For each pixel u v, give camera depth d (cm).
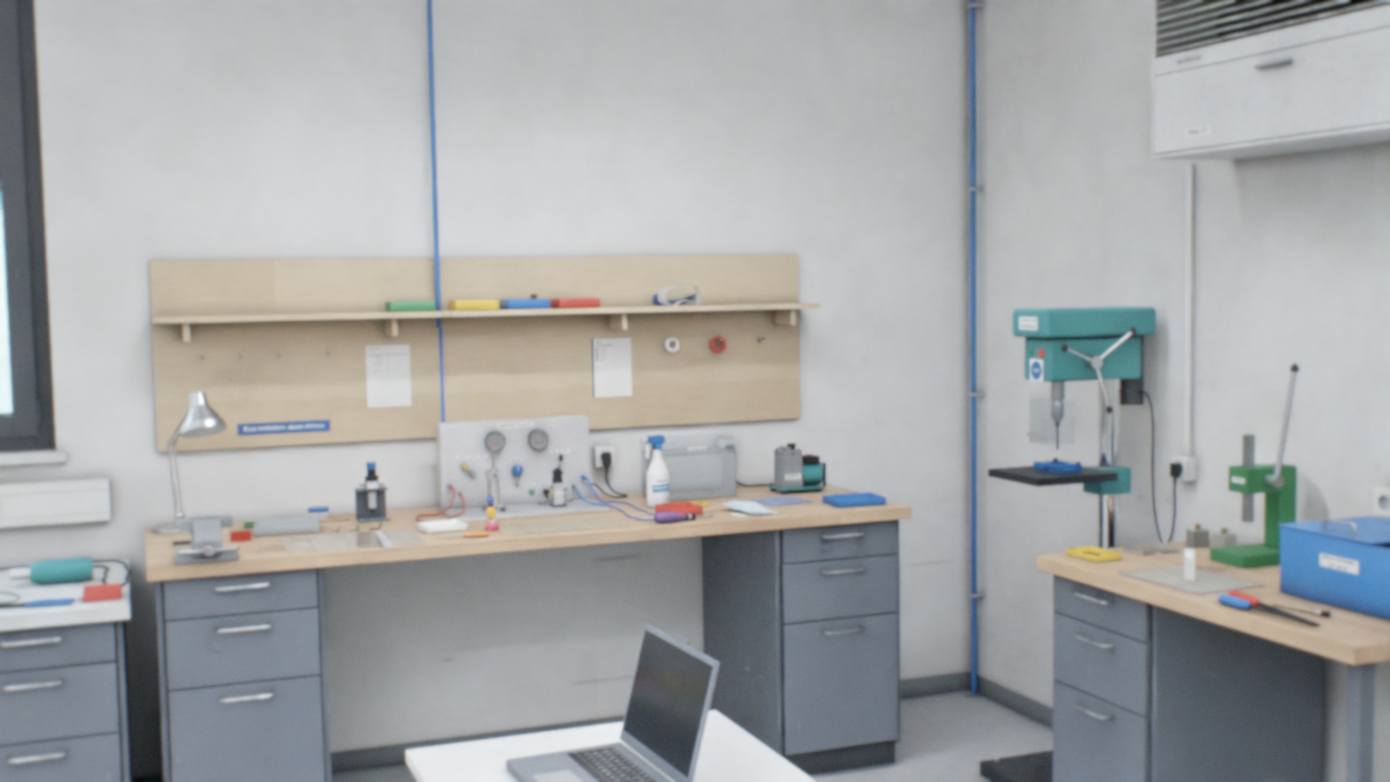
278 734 423.6
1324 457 412.5
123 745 410.2
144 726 481.2
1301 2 399.3
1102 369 465.8
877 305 569.5
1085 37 506.4
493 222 512.7
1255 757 401.3
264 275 484.2
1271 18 383.7
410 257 503.0
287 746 424.8
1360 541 345.9
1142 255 482.8
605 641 537.5
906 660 584.2
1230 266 444.5
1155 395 479.6
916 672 586.2
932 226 576.1
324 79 489.0
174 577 407.5
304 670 425.2
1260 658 399.7
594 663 536.5
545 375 521.1
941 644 589.6
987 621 580.9
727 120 542.0
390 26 495.7
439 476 497.1
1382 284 390.9
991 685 577.9
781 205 552.1
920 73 569.9
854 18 558.2
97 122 464.6
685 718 258.7
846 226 562.5
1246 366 439.9
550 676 530.7
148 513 477.5
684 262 537.5
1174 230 467.5
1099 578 400.0
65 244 463.5
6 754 397.7
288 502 493.4
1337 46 363.2
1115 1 490.3
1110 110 495.2
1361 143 390.3
